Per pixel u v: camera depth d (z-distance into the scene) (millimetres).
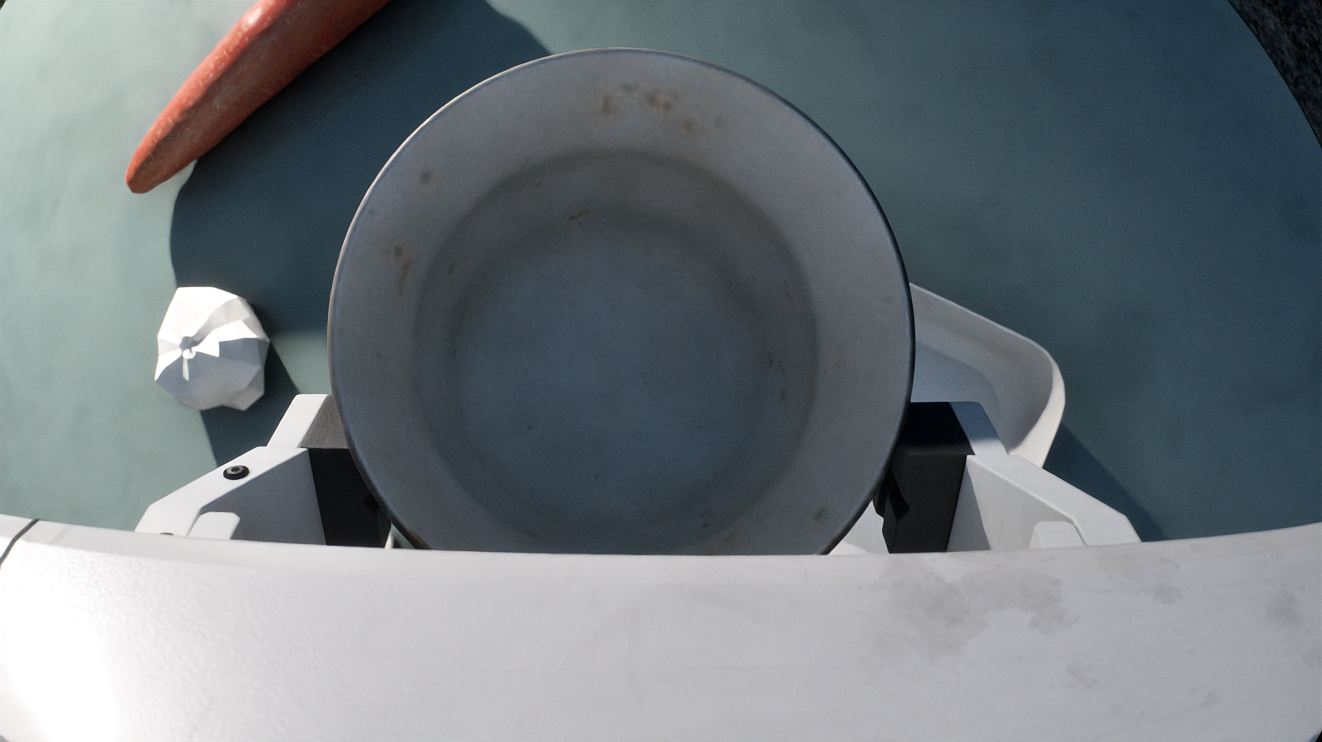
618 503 177
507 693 81
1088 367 346
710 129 146
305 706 78
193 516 113
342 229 367
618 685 83
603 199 172
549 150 149
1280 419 339
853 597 92
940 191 353
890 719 79
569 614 90
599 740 77
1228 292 343
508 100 138
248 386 351
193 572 92
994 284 350
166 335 339
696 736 78
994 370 343
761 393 176
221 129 353
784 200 148
